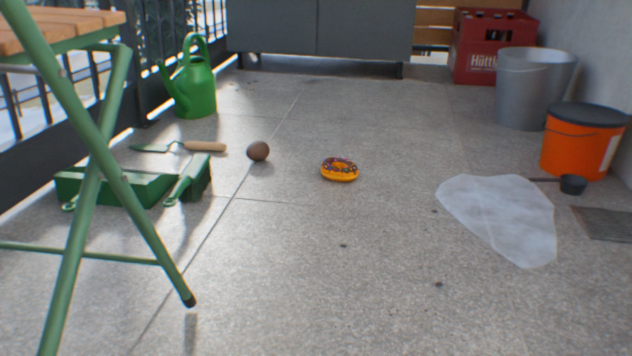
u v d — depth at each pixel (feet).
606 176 4.464
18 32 1.305
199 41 5.711
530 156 4.839
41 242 3.290
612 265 3.226
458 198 3.991
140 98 5.192
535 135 5.374
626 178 4.329
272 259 3.179
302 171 4.392
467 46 6.966
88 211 1.798
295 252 3.256
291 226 3.549
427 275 3.071
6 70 1.453
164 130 5.219
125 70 1.957
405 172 4.430
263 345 2.510
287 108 6.007
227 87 6.768
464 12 7.814
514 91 5.341
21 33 1.307
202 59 5.716
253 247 3.296
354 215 3.714
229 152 4.736
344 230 3.519
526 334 2.634
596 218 3.751
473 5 8.092
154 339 2.530
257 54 8.673
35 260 3.111
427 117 5.835
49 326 1.681
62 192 3.759
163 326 2.614
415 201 3.940
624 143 4.422
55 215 3.605
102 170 1.765
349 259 3.201
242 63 8.070
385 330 2.629
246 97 6.372
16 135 3.590
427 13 8.251
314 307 2.776
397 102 6.347
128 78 5.103
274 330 2.607
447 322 2.698
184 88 5.370
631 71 4.424
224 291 2.882
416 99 6.489
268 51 7.348
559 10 6.482
